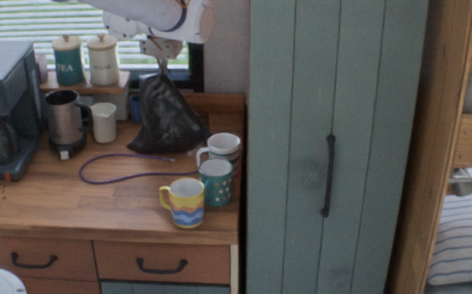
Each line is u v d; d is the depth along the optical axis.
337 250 1.658
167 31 1.463
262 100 1.441
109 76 1.939
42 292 1.782
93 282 1.750
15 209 1.676
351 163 1.518
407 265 1.613
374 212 1.591
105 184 1.772
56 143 1.873
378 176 1.535
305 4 1.321
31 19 1.993
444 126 1.315
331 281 1.715
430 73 1.431
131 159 1.872
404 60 1.376
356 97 1.428
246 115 2.103
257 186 1.561
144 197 1.725
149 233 1.621
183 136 1.851
